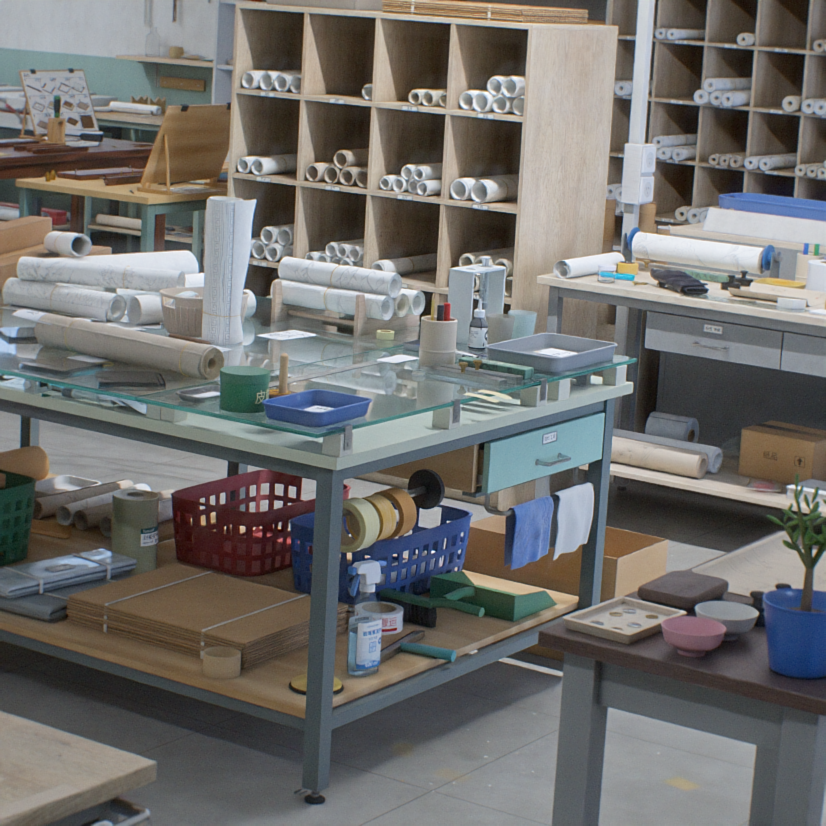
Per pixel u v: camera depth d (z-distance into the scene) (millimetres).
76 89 10557
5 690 5229
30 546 5740
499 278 5589
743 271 7073
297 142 7934
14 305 5675
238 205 5237
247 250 5288
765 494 6799
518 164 7527
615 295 6917
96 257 5901
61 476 6391
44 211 12396
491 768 4915
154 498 5528
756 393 7428
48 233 6161
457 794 4749
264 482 6002
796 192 9734
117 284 5560
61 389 4938
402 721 5187
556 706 5355
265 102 7745
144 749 4903
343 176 7448
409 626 5249
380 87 7295
